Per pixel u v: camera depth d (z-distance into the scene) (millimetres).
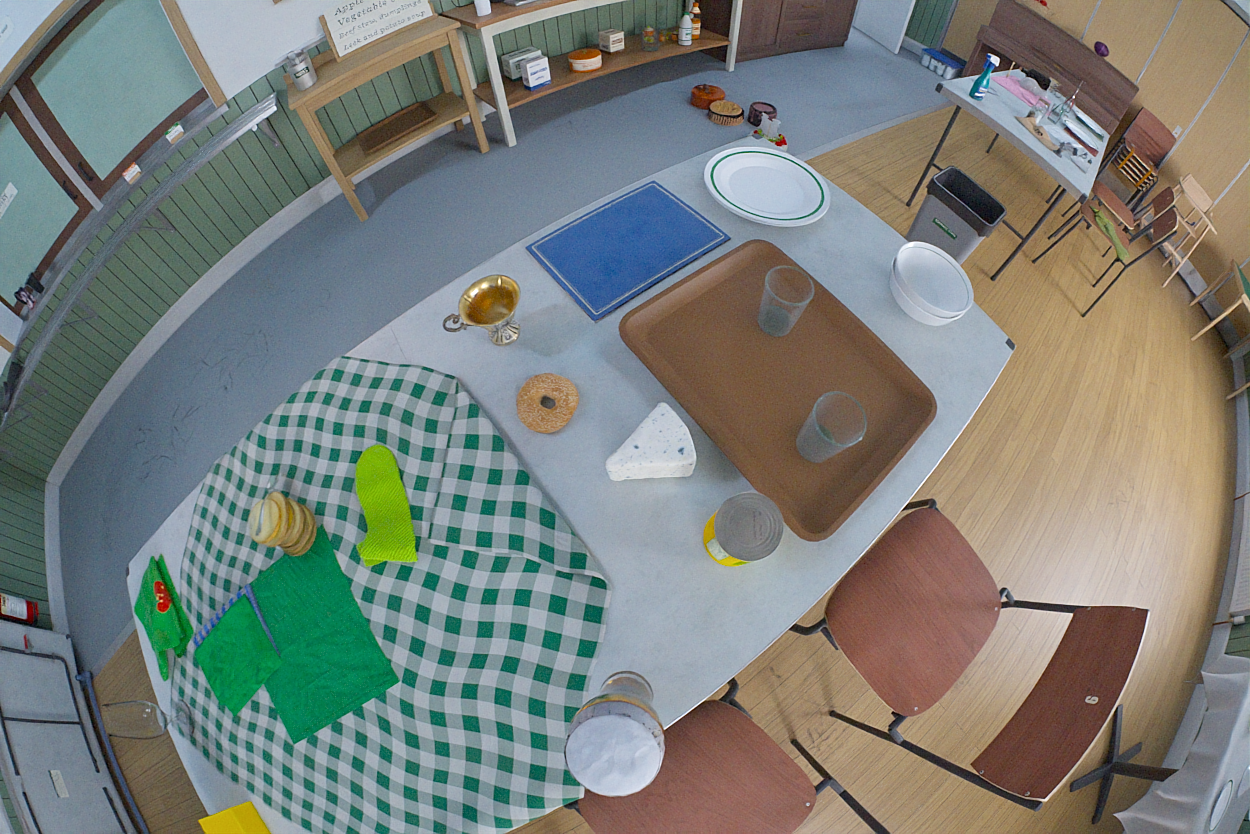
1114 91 1574
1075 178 1027
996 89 1320
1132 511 1201
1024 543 1193
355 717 409
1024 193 2117
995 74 1449
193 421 1367
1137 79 1418
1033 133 1138
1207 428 1366
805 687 1049
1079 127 1281
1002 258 1795
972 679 1009
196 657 378
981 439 1369
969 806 794
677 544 532
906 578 770
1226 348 1711
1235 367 1587
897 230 1817
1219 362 1625
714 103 2147
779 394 615
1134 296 1798
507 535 530
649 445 515
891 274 657
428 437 586
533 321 670
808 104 2327
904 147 2178
